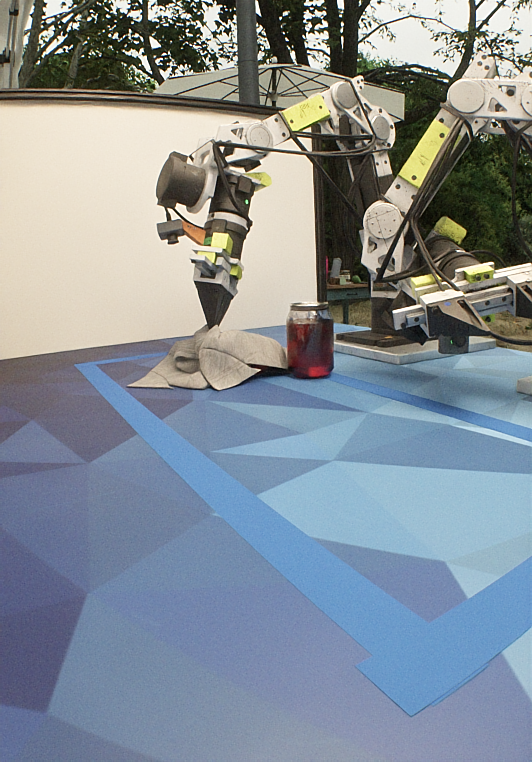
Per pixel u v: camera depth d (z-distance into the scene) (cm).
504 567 22.6
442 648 17.7
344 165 766.9
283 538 27.2
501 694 14.9
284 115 65.0
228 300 69.0
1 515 29.9
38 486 34.5
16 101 84.8
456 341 56.0
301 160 120.1
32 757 12.8
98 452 41.5
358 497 31.7
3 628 19.2
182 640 19.1
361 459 38.0
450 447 39.3
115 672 17.1
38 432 47.2
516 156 49.0
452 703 14.8
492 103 53.8
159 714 15.1
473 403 51.3
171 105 101.0
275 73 323.9
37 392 64.4
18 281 92.9
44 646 18.3
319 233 124.6
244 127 62.2
